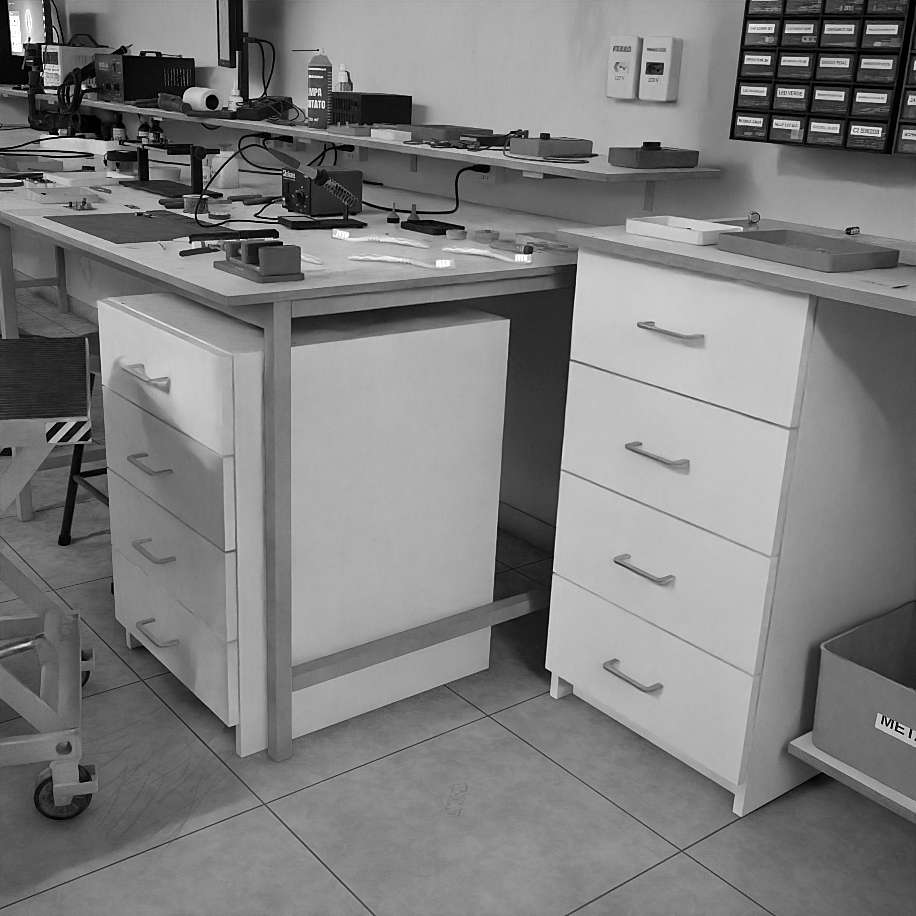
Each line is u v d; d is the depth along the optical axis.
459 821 1.747
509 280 1.888
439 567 2.038
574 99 2.423
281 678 1.826
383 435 1.873
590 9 2.346
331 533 1.864
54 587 2.439
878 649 1.844
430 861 1.657
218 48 3.394
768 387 1.586
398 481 1.921
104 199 2.482
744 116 1.970
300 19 3.190
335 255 1.915
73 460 2.571
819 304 1.525
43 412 1.501
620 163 2.072
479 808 1.780
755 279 1.536
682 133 2.215
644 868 1.663
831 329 1.560
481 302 2.779
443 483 1.986
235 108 3.168
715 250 1.680
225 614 1.785
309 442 1.785
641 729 1.991
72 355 1.784
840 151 1.957
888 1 1.766
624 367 1.794
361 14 2.963
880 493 1.771
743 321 1.600
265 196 2.666
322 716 1.965
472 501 2.042
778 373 1.569
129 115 4.176
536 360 2.657
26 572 2.502
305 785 1.816
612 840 1.720
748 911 1.587
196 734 1.938
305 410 1.764
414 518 1.967
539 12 2.461
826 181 1.987
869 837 1.755
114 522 2.100
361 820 1.739
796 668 1.763
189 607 1.892
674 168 2.102
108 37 4.205
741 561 1.676
